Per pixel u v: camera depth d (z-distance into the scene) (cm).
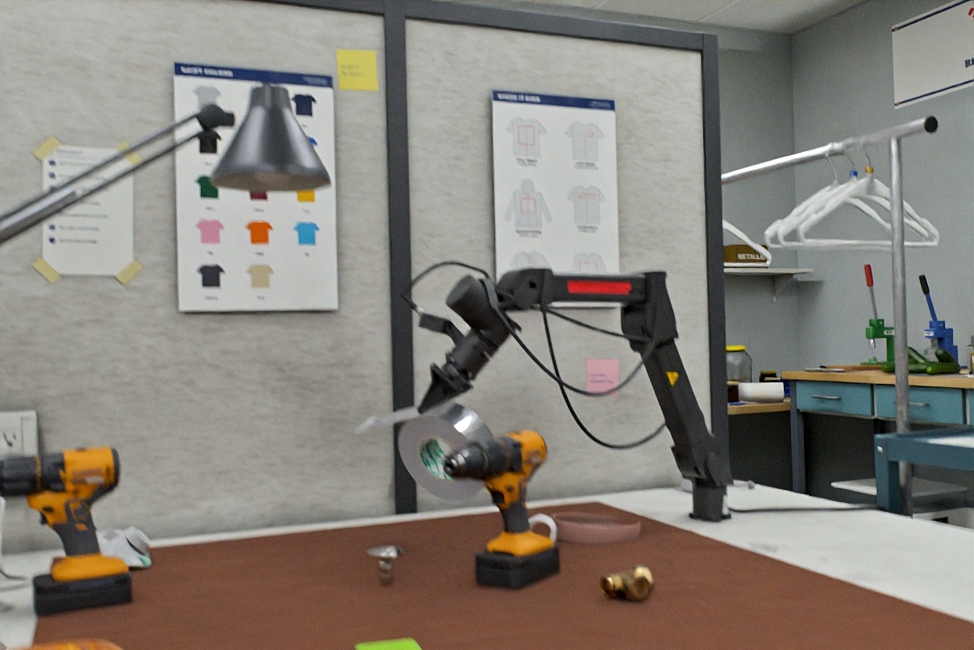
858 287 464.2
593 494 191.1
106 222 156.3
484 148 183.3
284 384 167.3
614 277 152.2
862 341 462.4
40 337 152.2
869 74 455.1
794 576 123.4
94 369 155.3
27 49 152.4
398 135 175.6
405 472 174.8
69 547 117.1
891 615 105.8
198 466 161.4
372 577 128.2
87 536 117.9
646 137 197.8
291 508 167.4
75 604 114.9
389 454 174.6
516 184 184.4
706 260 203.1
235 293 163.1
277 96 118.6
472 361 143.2
